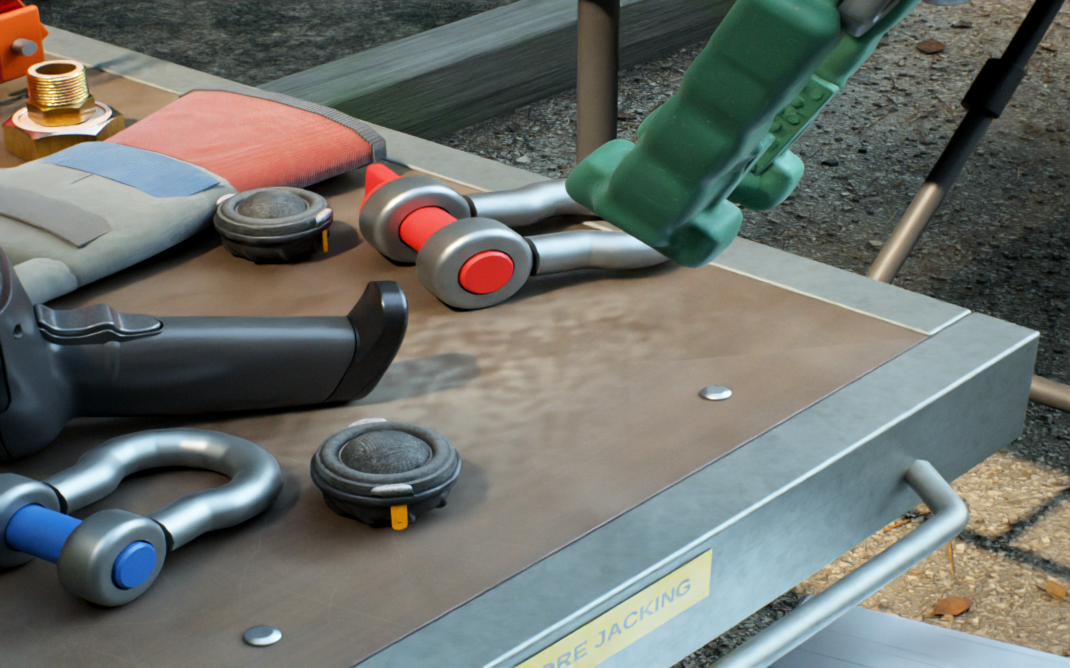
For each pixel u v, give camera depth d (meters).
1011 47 1.308
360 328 0.737
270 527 0.686
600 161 0.446
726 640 1.543
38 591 0.652
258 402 0.742
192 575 0.661
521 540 0.680
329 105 2.263
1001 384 0.801
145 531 0.638
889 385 0.770
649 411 0.755
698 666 1.515
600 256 0.837
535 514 0.694
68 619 0.639
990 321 0.816
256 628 0.632
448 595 0.652
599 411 0.755
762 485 0.708
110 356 0.707
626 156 0.431
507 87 2.468
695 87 0.403
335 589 0.654
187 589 0.654
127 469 0.700
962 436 0.795
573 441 0.736
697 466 0.721
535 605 0.645
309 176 0.909
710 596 0.700
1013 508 1.704
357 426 0.699
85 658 0.621
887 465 0.757
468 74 2.407
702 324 0.816
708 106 0.406
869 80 2.593
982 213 2.232
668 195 0.429
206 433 0.714
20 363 0.678
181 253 0.875
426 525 0.688
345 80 2.314
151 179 0.871
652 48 2.643
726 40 0.390
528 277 0.853
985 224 2.206
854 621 0.870
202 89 0.970
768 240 2.169
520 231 0.893
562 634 0.639
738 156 0.415
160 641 0.629
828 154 2.377
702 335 0.808
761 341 0.803
